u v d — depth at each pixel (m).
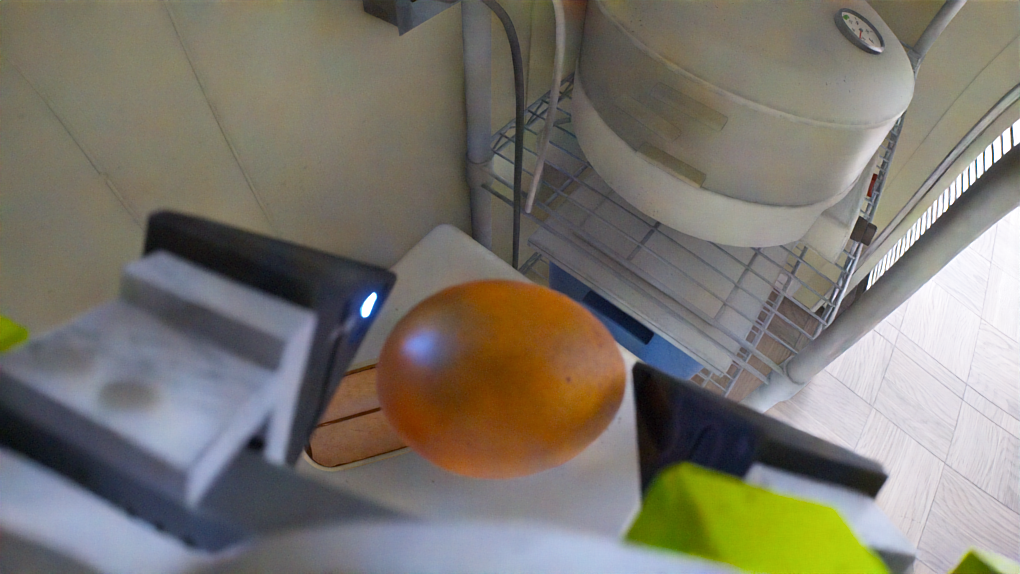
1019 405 1.266
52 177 0.227
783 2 0.372
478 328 0.099
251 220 0.384
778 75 0.342
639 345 0.721
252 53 0.297
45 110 0.206
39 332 0.265
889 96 0.351
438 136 0.521
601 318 0.739
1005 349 1.364
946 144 0.844
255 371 0.052
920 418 1.256
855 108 0.341
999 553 1.061
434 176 0.560
